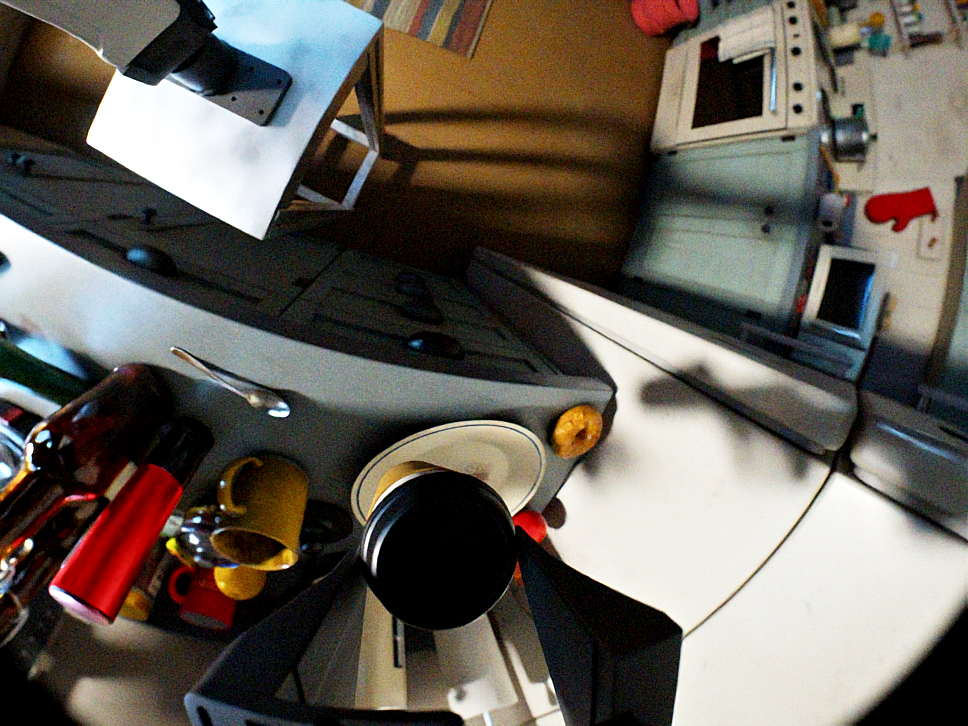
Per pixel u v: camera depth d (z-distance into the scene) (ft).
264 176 0.887
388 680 0.434
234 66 0.743
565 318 1.796
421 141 3.641
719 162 3.334
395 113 3.488
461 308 2.429
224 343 0.699
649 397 1.059
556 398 1.085
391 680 0.438
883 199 1.727
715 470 0.671
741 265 2.765
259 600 0.802
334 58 0.889
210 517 0.577
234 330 0.705
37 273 0.433
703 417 0.804
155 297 0.613
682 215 3.798
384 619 0.681
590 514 1.033
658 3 3.689
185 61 0.561
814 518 0.322
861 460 0.288
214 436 0.711
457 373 0.953
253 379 0.738
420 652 0.824
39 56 1.472
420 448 0.900
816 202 1.996
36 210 0.655
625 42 4.343
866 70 1.853
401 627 0.699
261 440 0.765
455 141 3.768
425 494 0.275
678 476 0.781
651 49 4.546
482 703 0.432
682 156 3.994
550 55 3.963
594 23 4.103
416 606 0.191
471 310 2.475
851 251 1.757
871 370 1.647
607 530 0.913
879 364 1.572
